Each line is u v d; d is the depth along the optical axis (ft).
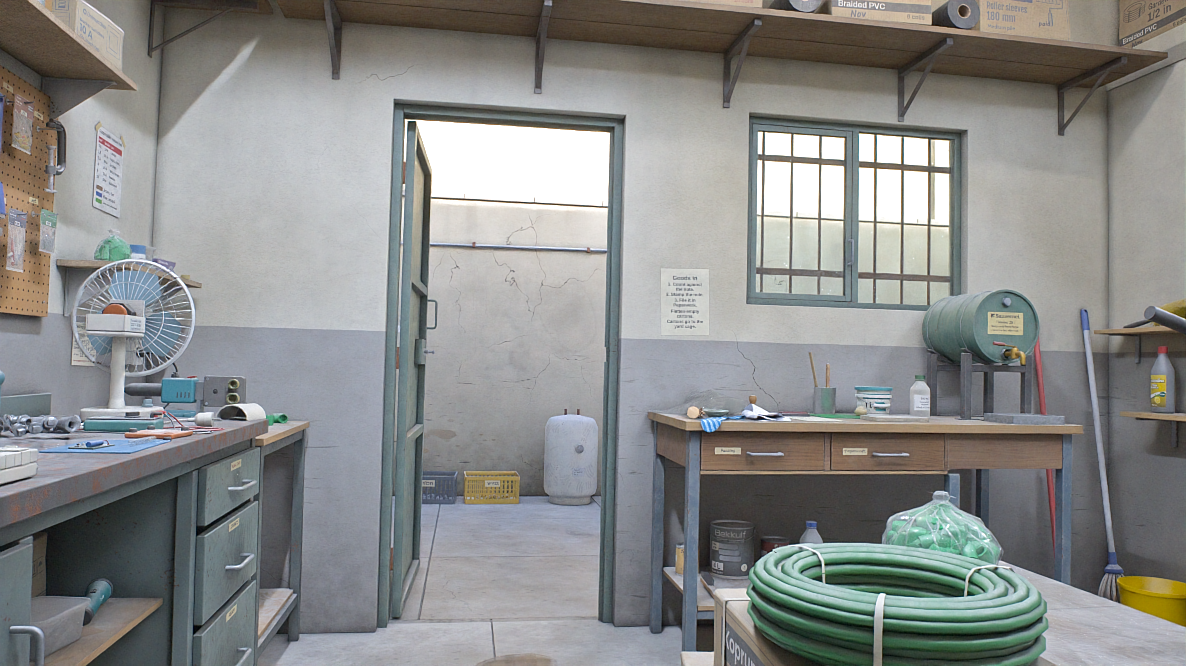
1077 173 11.862
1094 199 11.892
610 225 11.051
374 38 10.362
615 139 10.988
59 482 3.652
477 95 10.541
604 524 10.885
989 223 11.610
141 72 9.361
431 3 9.708
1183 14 10.756
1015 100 11.744
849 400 11.188
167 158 9.926
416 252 12.559
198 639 5.886
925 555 3.470
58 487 3.644
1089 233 11.859
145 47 9.445
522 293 21.049
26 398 6.890
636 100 10.865
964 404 10.194
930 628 2.635
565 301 21.214
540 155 25.217
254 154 10.088
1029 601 2.819
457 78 10.508
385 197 10.318
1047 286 11.721
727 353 10.941
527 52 10.660
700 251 10.931
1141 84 11.346
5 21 5.953
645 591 10.662
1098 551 11.710
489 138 24.991
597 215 21.421
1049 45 10.420
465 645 9.755
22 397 6.826
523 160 25.130
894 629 2.671
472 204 20.928
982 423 9.512
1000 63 11.093
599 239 21.408
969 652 2.649
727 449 8.962
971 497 11.424
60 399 7.716
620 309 10.832
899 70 11.423
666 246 10.861
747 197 11.060
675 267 10.870
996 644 2.649
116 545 5.752
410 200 10.848
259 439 7.716
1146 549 11.035
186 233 9.933
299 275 10.124
